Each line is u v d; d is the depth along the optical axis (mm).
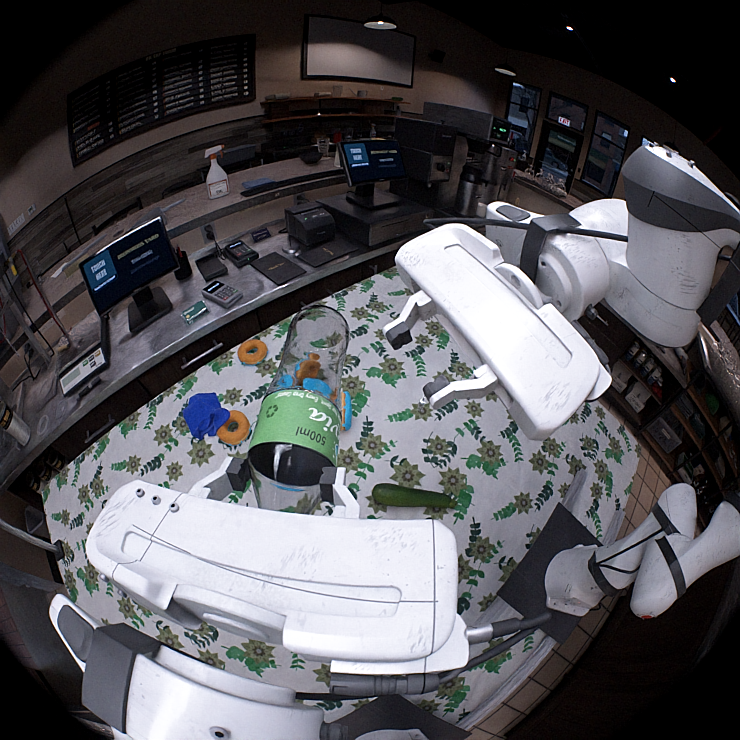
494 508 626
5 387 511
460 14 1754
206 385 815
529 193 1852
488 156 1531
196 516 125
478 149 1169
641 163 80
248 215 1200
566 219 173
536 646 378
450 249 235
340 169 1320
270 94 2324
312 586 102
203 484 156
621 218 161
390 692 62
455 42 2498
